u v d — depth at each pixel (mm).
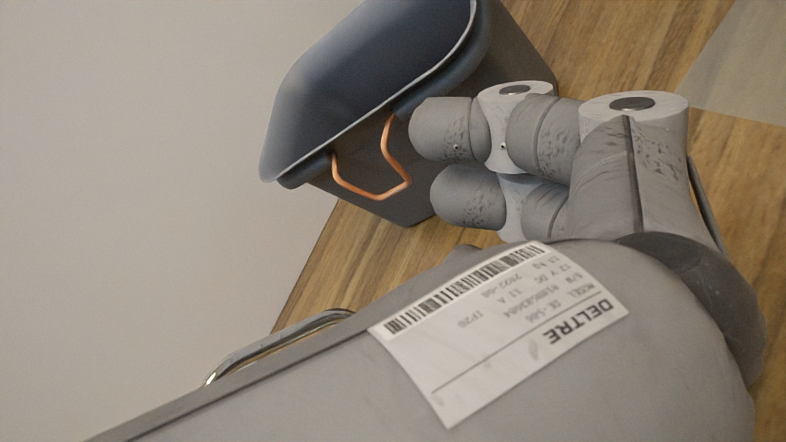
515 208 193
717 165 308
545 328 58
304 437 50
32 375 461
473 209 200
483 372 55
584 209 100
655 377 59
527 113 160
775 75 306
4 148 425
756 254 273
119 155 472
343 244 554
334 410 52
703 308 68
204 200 519
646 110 133
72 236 461
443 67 306
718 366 64
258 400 54
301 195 575
